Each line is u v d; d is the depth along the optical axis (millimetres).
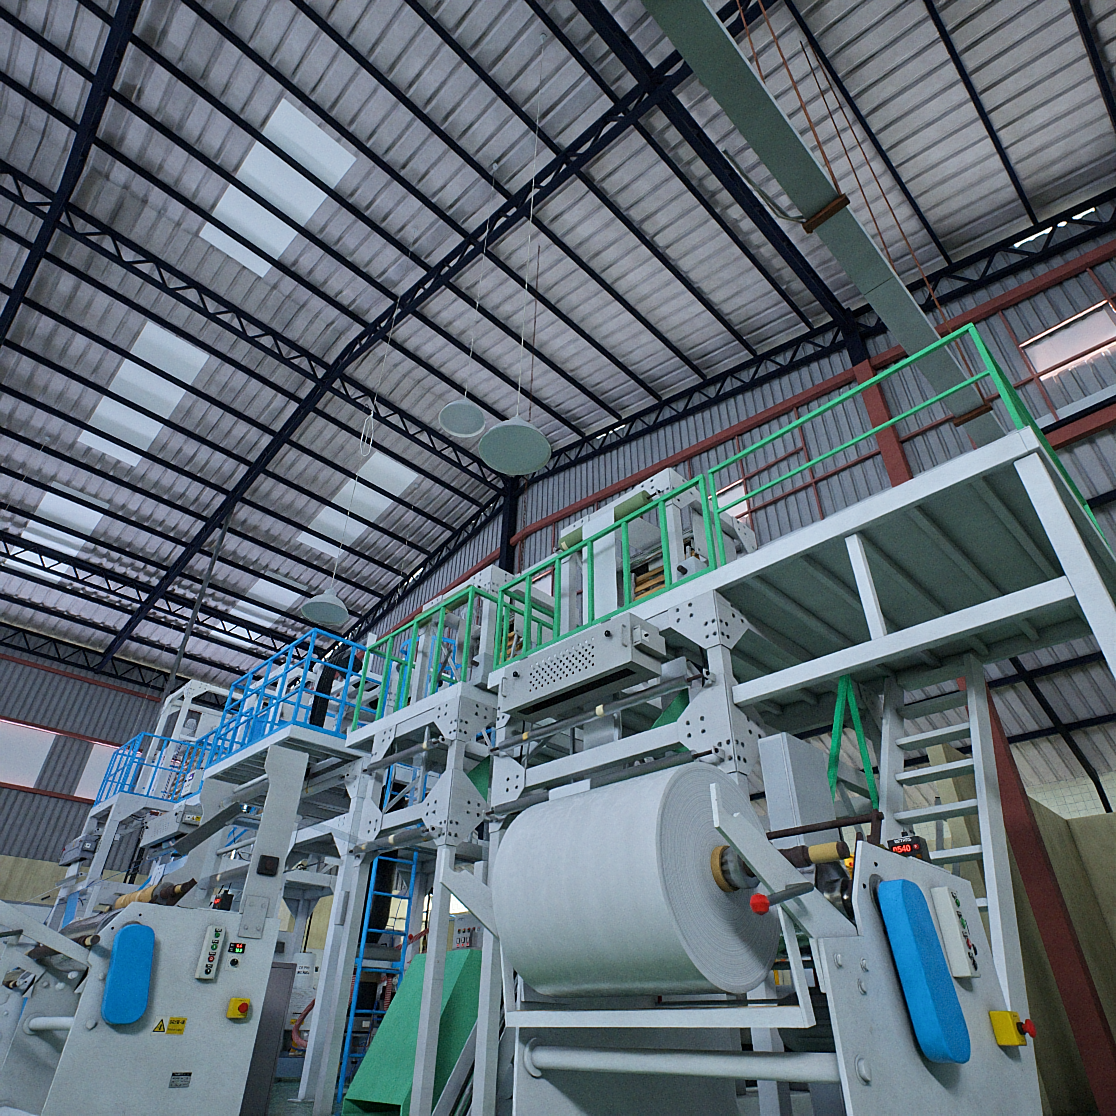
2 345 11430
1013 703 8962
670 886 1430
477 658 4983
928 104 7326
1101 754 9002
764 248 9174
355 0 7323
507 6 7171
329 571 16059
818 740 10436
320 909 15453
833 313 9185
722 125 7857
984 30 6685
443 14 7307
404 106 8253
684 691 4036
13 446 12790
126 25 7616
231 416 12884
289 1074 7371
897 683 4317
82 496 13736
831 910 1482
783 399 10148
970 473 2787
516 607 5516
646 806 1528
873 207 8430
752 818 1741
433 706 4924
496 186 8851
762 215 8492
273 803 3553
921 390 8545
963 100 7266
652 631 3613
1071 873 8208
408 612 15891
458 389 12630
